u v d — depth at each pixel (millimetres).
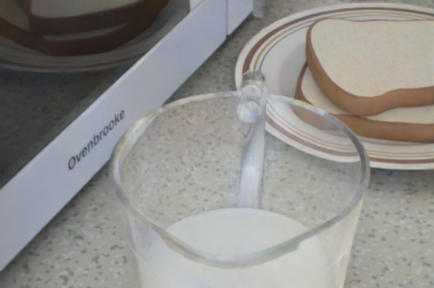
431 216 613
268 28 760
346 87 667
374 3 791
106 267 576
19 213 553
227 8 747
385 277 569
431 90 666
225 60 760
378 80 675
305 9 825
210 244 533
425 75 680
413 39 719
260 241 535
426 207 619
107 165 655
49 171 571
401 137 659
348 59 697
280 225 546
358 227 604
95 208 619
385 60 696
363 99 656
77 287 563
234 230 542
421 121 655
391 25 739
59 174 582
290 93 703
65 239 596
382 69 686
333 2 835
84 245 592
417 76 679
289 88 709
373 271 573
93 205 622
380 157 629
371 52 704
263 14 693
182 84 733
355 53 703
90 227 605
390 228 604
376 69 686
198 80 738
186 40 692
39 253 586
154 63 657
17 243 559
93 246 591
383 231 601
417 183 639
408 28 735
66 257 583
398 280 567
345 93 660
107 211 617
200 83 734
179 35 680
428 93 667
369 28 732
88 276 571
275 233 540
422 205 621
